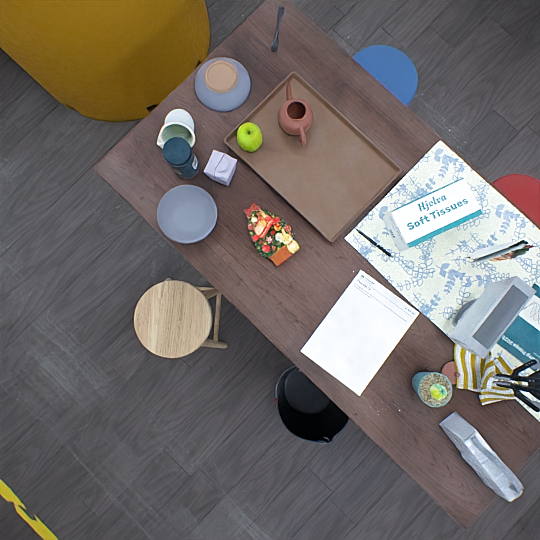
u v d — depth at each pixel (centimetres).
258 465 168.6
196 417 170.1
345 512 167.2
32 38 121.5
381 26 183.9
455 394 98.6
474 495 96.7
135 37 132.4
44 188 177.6
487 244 101.1
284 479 168.2
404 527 166.8
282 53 105.3
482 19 184.3
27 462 168.5
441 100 181.2
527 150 179.5
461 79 182.0
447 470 97.2
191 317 129.0
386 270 100.5
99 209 176.9
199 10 157.2
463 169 102.6
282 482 168.1
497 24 184.1
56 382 171.1
